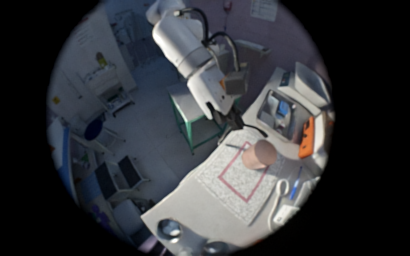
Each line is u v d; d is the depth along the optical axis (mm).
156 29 156
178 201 246
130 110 1703
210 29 1085
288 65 681
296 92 432
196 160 1119
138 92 2028
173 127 1426
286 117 398
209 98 179
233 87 128
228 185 262
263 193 226
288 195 198
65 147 532
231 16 788
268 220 167
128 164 929
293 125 333
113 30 1875
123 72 1659
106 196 568
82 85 1190
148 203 806
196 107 603
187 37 156
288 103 430
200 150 1193
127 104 1815
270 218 169
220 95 180
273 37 638
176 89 728
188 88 726
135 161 1132
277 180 244
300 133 334
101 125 933
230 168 295
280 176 249
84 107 1392
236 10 701
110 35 1099
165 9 225
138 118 1572
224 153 328
